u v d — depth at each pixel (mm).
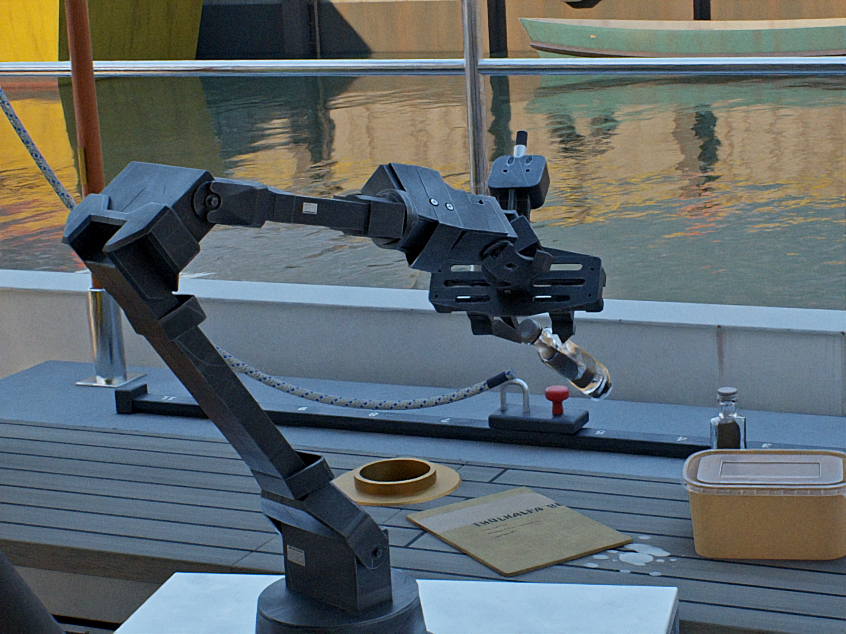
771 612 1565
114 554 1785
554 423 2040
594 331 2303
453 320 2380
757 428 2109
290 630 1286
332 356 2464
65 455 2116
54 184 2201
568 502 1875
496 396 2295
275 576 1601
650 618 1472
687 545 1736
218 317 2524
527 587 1550
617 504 1863
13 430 2231
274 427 1250
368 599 1302
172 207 1139
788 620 1546
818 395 2204
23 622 670
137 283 1149
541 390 2351
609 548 1733
